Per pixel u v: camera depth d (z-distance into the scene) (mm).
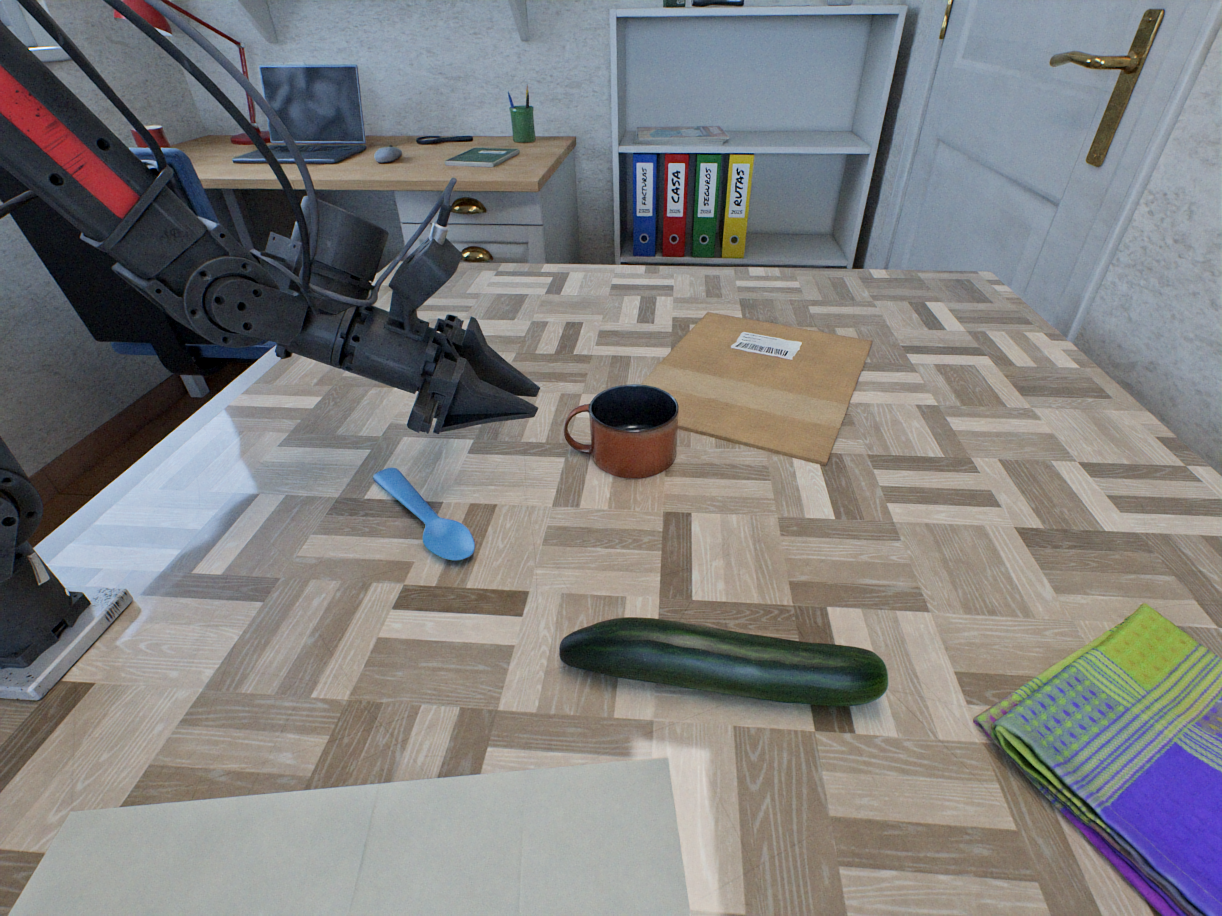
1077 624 420
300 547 487
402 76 2111
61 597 405
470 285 938
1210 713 358
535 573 463
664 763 346
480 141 2098
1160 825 304
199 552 484
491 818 323
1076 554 473
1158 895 287
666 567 466
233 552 484
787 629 419
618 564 469
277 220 2447
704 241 2056
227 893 297
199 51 2117
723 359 727
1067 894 294
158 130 1785
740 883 299
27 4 279
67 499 1752
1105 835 302
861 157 1949
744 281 940
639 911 290
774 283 932
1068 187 991
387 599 444
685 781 338
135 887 300
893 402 654
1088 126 948
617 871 303
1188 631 414
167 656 407
